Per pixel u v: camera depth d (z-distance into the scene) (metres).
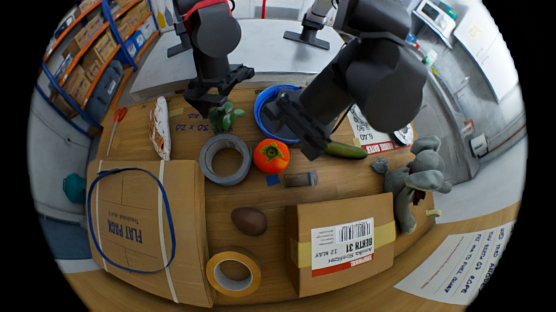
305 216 0.231
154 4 1.318
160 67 0.415
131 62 1.370
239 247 0.282
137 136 0.345
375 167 0.393
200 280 0.202
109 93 1.071
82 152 0.857
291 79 0.495
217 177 0.298
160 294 0.159
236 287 0.222
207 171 0.300
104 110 1.032
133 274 0.159
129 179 0.250
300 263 0.199
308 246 0.212
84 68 0.637
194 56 0.204
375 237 0.224
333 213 0.237
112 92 1.138
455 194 0.501
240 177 0.312
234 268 0.267
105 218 0.193
